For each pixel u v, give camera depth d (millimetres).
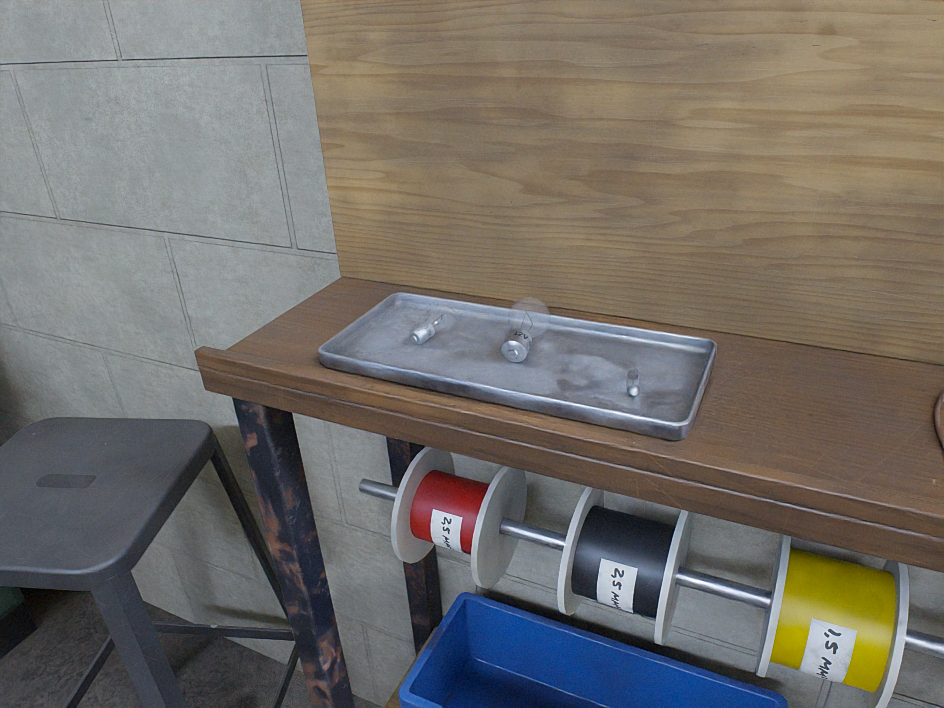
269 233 839
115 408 1176
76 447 862
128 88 833
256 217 836
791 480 398
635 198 575
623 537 610
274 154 781
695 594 803
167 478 798
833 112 485
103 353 1116
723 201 545
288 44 709
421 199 665
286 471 632
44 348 1192
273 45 718
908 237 499
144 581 1436
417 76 610
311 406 548
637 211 579
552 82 561
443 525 674
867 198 500
